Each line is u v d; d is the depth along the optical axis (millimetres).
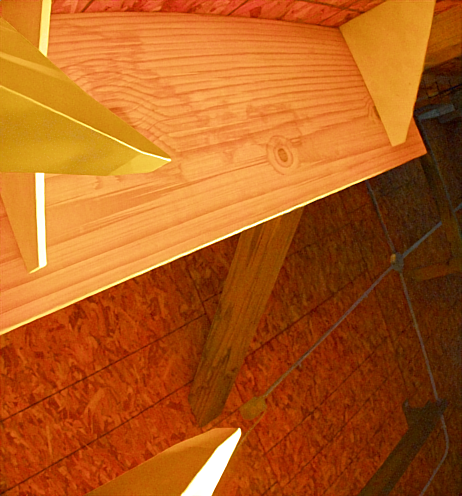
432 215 3684
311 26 663
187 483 110
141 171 150
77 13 395
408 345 2995
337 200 2788
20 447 1359
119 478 125
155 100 434
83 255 355
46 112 101
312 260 2508
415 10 629
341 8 645
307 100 601
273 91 557
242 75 526
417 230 3426
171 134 438
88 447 1513
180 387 1815
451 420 3257
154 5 452
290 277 2365
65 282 341
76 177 365
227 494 1831
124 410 1639
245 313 1478
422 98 2212
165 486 112
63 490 1410
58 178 354
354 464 2395
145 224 398
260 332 2154
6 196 312
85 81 387
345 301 2623
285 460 2080
